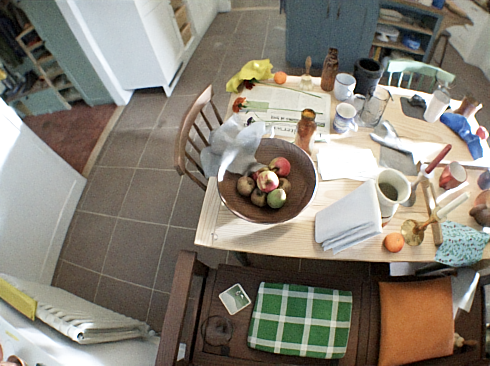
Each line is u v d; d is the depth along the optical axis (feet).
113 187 5.871
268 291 2.756
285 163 2.344
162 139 6.456
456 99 6.155
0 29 4.926
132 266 4.775
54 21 4.406
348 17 5.244
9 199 3.628
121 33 5.231
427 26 4.933
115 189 5.830
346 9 5.042
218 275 3.109
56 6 3.971
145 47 5.675
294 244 2.235
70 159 6.684
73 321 2.179
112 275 4.707
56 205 5.061
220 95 7.071
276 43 8.378
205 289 3.035
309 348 2.314
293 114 3.024
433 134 2.658
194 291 4.408
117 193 5.759
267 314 2.606
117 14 4.678
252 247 2.271
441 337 1.937
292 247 2.223
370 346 2.378
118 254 4.941
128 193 5.714
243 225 2.391
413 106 2.903
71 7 4.128
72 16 4.359
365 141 2.715
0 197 3.389
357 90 2.933
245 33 9.082
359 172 2.494
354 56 6.346
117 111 7.448
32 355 1.392
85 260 4.936
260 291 2.814
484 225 1.810
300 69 7.353
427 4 4.011
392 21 5.028
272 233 2.315
